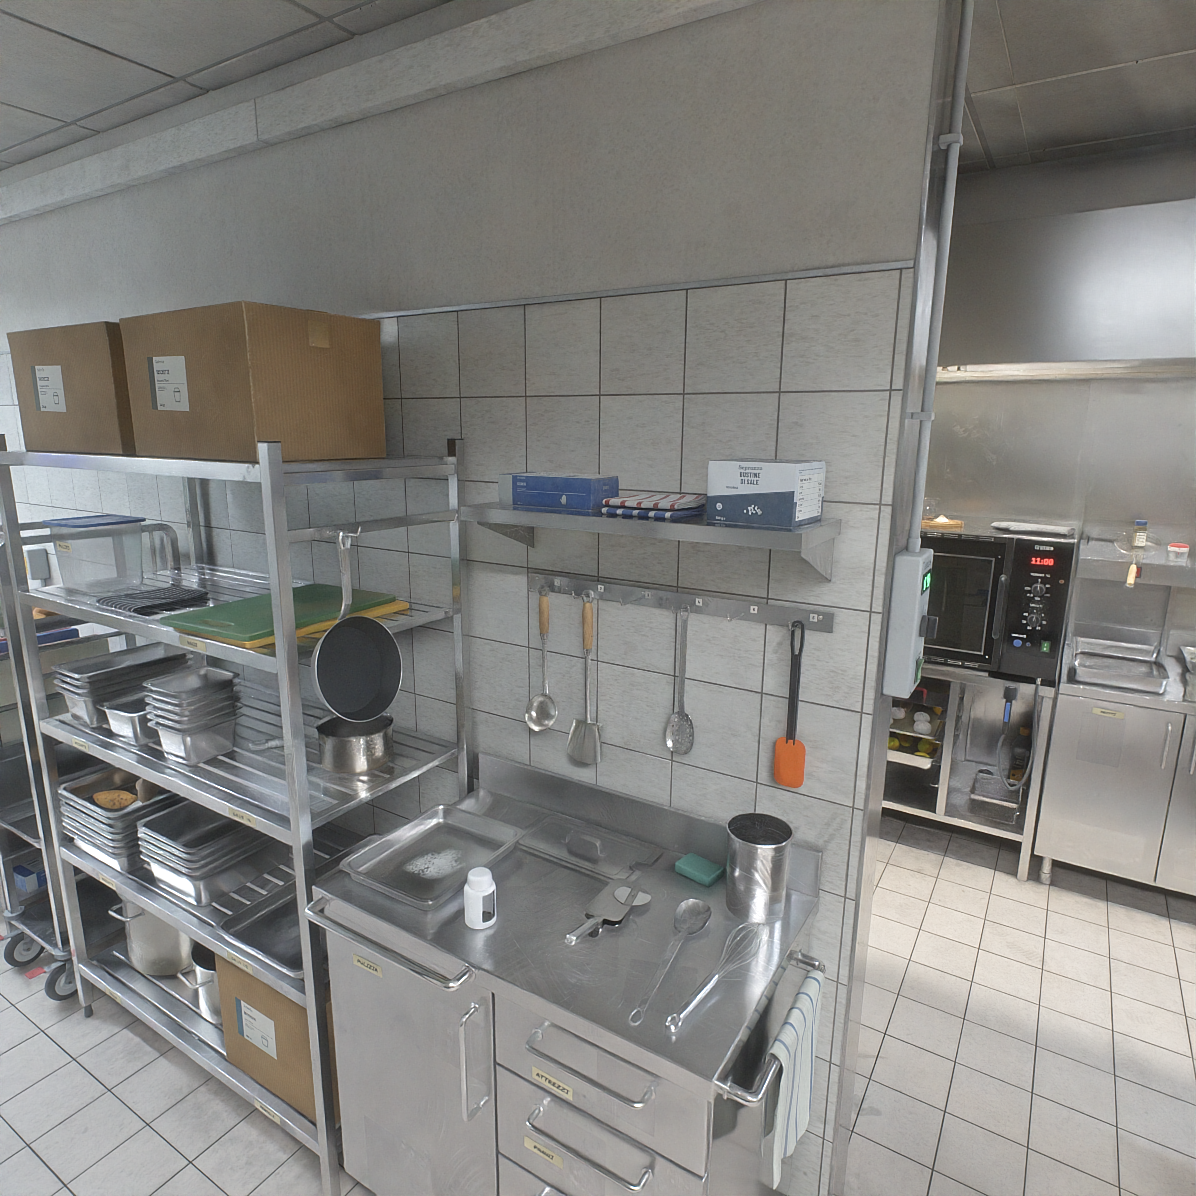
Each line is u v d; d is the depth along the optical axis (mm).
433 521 1806
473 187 1731
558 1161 1353
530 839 1767
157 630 1743
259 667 1554
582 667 1807
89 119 2350
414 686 2134
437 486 1949
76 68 2010
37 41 1869
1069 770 2999
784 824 1518
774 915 1475
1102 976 2629
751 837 1562
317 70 1916
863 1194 1875
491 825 1766
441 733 2107
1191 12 1699
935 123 1245
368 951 1545
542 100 1600
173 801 2219
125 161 2329
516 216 1684
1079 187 2613
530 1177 1402
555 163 1610
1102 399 3304
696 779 1696
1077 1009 2479
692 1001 1245
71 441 1908
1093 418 3331
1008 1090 2173
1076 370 3221
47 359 1893
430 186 1794
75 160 2558
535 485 1571
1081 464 3385
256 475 1446
